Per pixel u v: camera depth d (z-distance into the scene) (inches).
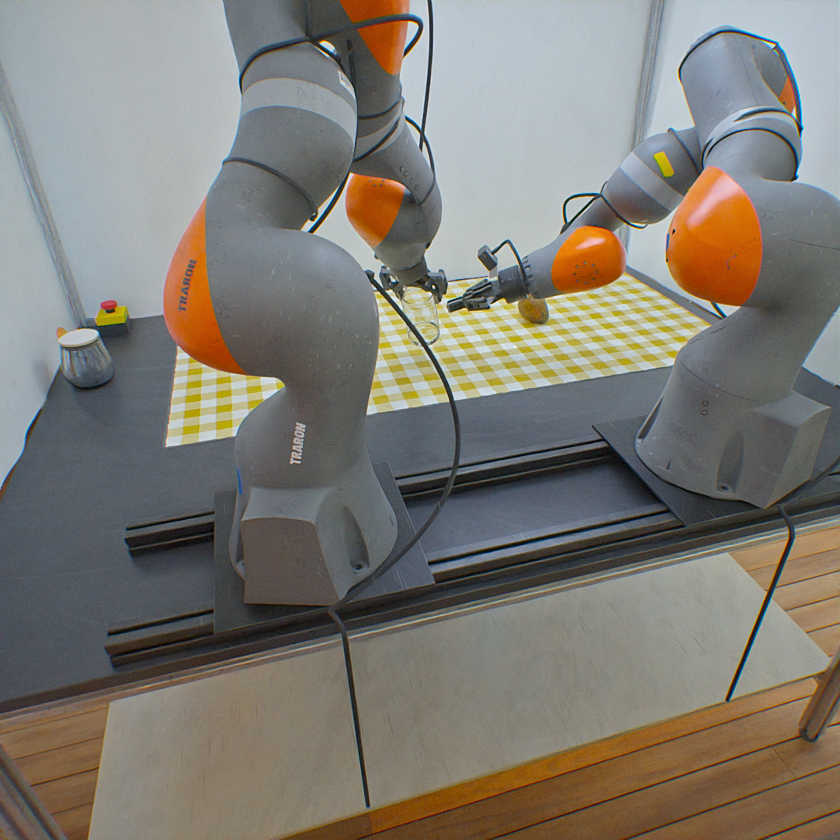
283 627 32.76
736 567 67.22
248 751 51.21
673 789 56.73
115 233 63.47
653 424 40.76
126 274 65.76
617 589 64.96
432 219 42.11
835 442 45.87
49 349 57.16
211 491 42.49
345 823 54.86
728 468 38.00
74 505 41.52
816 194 31.57
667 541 37.57
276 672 57.42
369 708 54.22
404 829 54.36
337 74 28.18
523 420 49.24
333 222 68.87
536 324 64.61
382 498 34.80
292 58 27.35
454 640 60.01
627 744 60.33
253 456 30.05
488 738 51.74
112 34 55.34
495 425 48.72
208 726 53.11
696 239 32.73
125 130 59.32
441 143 67.68
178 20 55.94
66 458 46.11
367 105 33.91
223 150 62.18
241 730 52.75
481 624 61.54
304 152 27.18
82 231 62.74
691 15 62.13
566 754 59.63
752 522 38.82
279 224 28.65
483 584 34.99
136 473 44.38
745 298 33.47
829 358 53.03
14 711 30.50
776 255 31.35
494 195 72.22
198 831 46.18
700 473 38.00
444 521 39.47
